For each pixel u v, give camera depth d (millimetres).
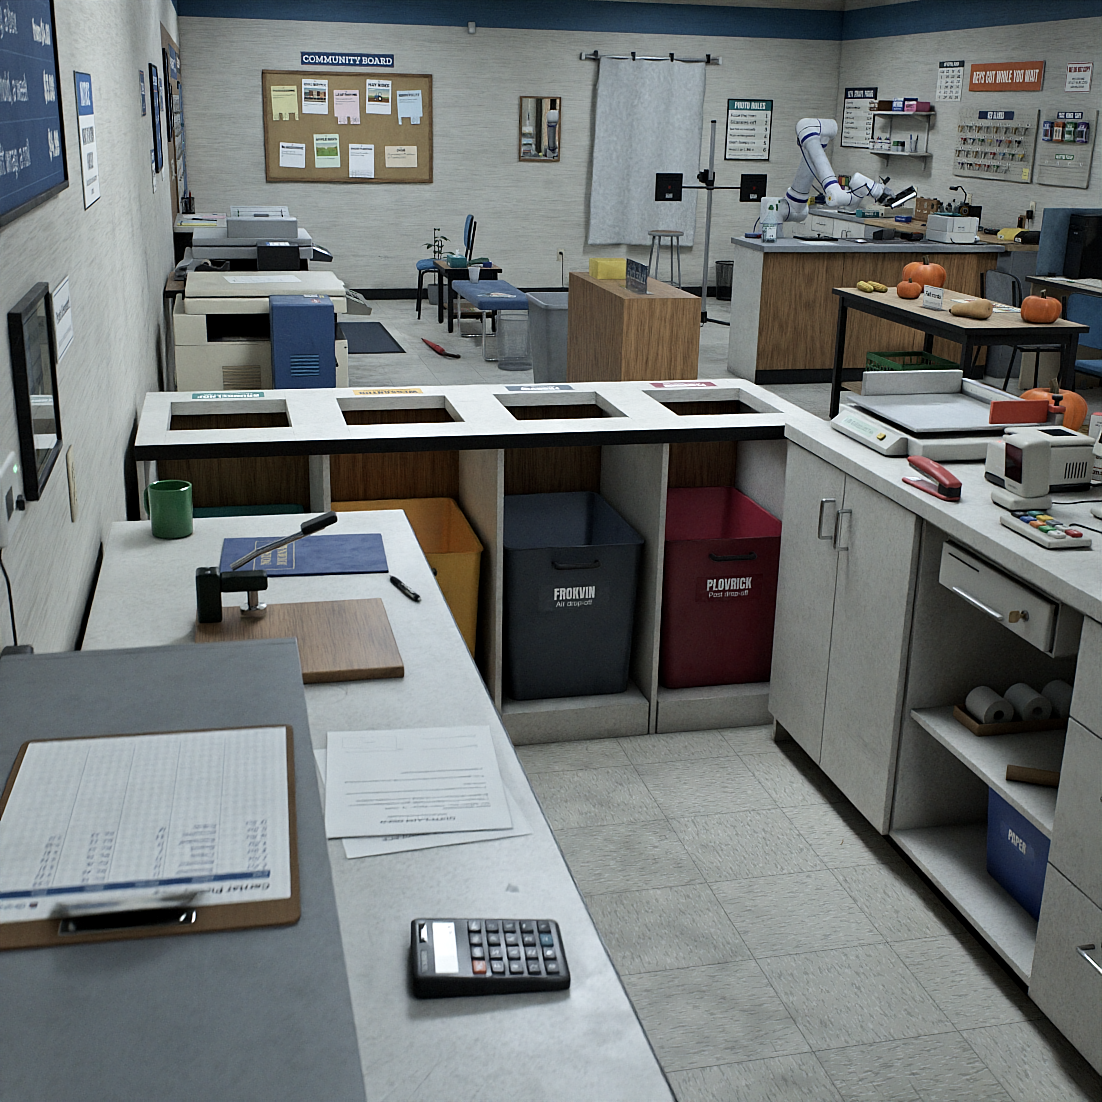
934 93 11190
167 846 1021
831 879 3207
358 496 4148
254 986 868
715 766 3746
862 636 3270
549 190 12581
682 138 12619
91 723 1227
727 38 12538
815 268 8857
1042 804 2698
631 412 3820
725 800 3563
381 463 4133
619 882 3173
